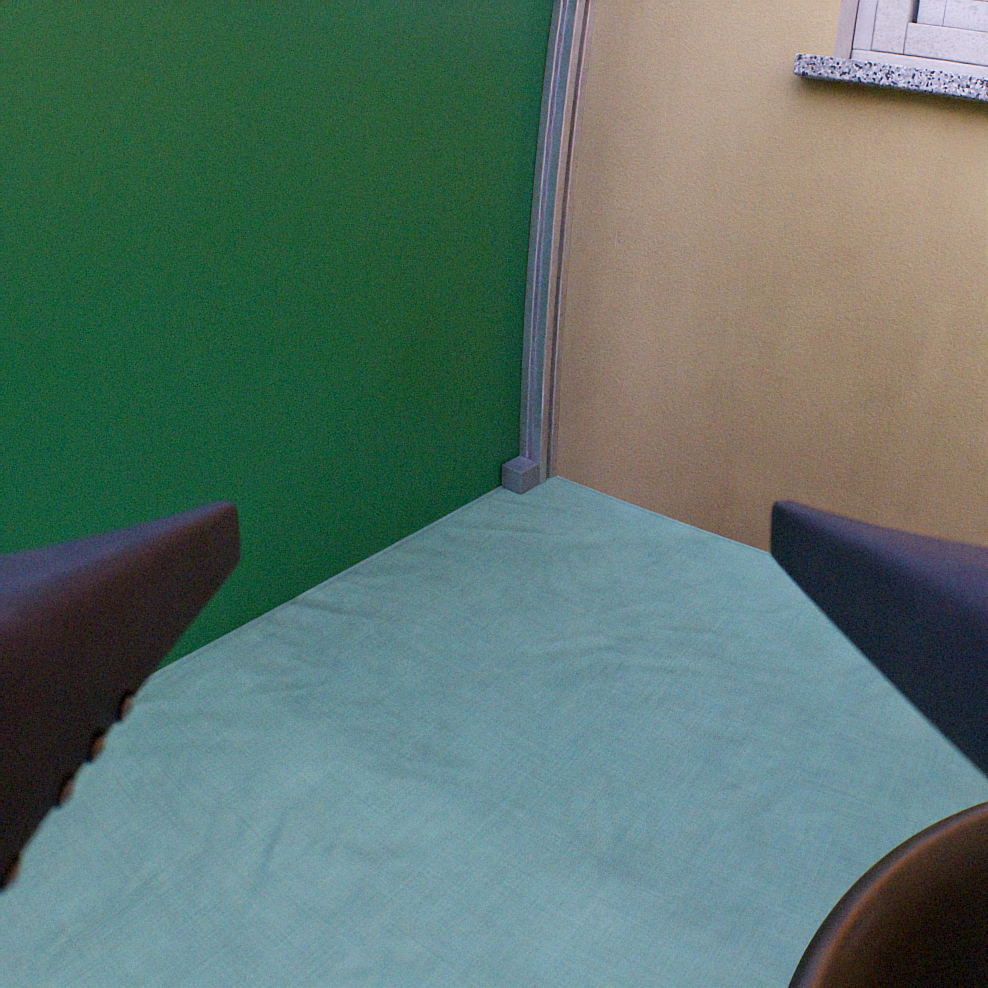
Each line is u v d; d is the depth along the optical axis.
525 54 0.840
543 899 0.415
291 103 0.568
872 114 1.014
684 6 1.081
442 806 0.475
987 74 1.021
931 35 1.038
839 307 1.085
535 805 0.498
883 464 1.105
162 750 0.430
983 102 0.944
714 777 0.560
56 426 0.412
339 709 0.542
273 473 0.626
